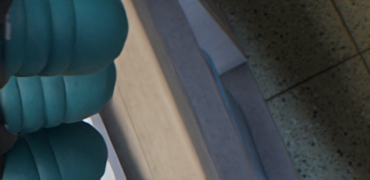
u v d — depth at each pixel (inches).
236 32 55.24
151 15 27.63
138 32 18.98
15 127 4.30
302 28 52.81
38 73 3.64
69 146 4.83
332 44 51.59
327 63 51.61
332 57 51.48
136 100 18.75
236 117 44.29
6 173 4.75
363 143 49.70
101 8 3.49
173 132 18.17
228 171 32.98
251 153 44.55
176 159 18.04
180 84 26.52
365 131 49.73
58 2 3.42
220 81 41.21
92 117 17.88
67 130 4.89
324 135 51.11
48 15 3.40
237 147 32.92
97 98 4.37
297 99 52.37
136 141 18.60
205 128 33.76
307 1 52.85
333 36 51.62
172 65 26.80
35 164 4.80
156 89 18.53
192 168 17.81
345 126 50.46
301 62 52.55
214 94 33.76
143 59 18.81
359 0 50.97
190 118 19.16
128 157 18.65
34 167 4.79
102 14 3.49
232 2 55.68
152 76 18.63
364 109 49.94
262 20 54.37
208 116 33.76
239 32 55.12
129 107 18.82
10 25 3.33
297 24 53.03
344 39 51.20
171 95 18.43
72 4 3.45
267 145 49.11
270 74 53.57
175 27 35.11
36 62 3.47
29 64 3.47
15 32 3.34
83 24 3.46
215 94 33.74
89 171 4.89
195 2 40.24
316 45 52.16
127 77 18.96
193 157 17.87
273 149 48.88
